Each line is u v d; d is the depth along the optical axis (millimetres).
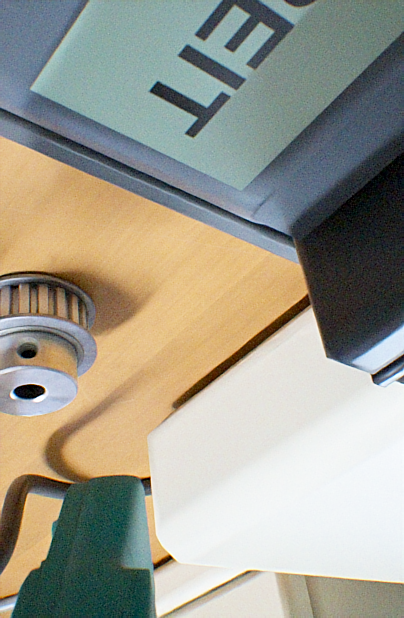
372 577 278
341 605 322
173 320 219
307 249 129
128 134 102
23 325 185
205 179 111
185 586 357
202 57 94
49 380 186
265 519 210
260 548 230
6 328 185
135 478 112
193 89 98
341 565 259
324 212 121
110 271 197
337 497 205
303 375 199
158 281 204
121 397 250
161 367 239
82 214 178
